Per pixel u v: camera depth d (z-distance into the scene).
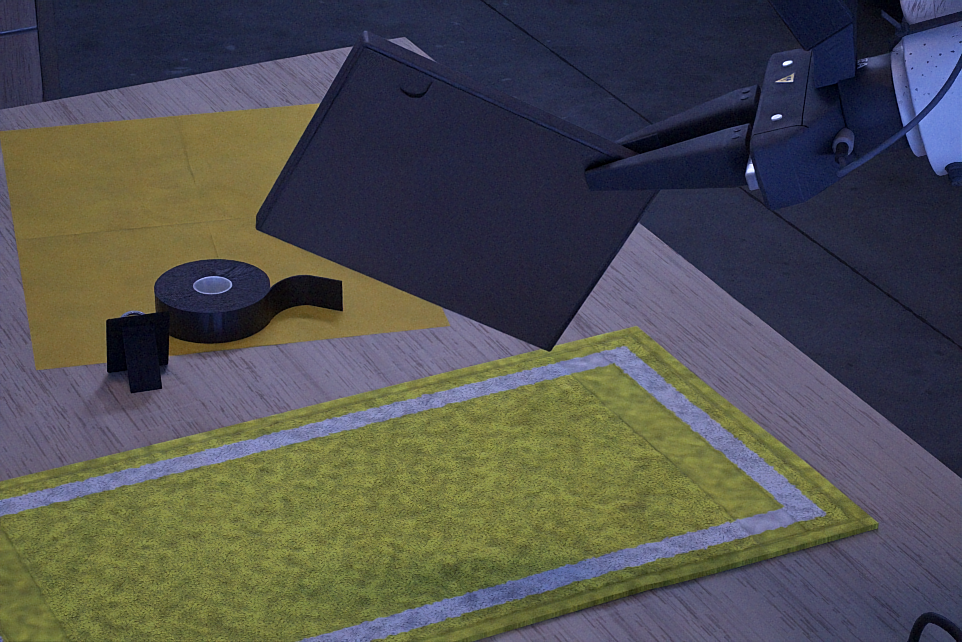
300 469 1.613
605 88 4.605
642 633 1.462
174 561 1.518
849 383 3.639
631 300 1.832
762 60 4.729
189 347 1.764
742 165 1.316
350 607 1.477
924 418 3.552
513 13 4.937
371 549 1.531
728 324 1.800
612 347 1.760
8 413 1.682
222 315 1.759
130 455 1.627
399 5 4.972
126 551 1.528
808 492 1.592
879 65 1.313
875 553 1.538
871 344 3.744
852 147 1.295
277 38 4.813
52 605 1.477
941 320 3.812
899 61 1.301
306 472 1.610
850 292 3.892
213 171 2.025
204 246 1.905
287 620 1.465
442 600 1.483
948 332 3.779
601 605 1.487
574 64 4.706
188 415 1.681
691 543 1.539
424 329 1.790
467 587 1.496
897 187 4.233
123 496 1.583
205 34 4.830
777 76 1.358
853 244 4.041
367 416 1.673
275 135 2.089
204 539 1.540
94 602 1.480
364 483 1.599
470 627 1.459
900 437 1.661
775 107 1.319
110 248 1.901
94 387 1.714
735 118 1.363
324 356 1.754
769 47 4.787
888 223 4.110
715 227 4.093
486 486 1.596
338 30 4.852
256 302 1.772
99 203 1.971
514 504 1.577
